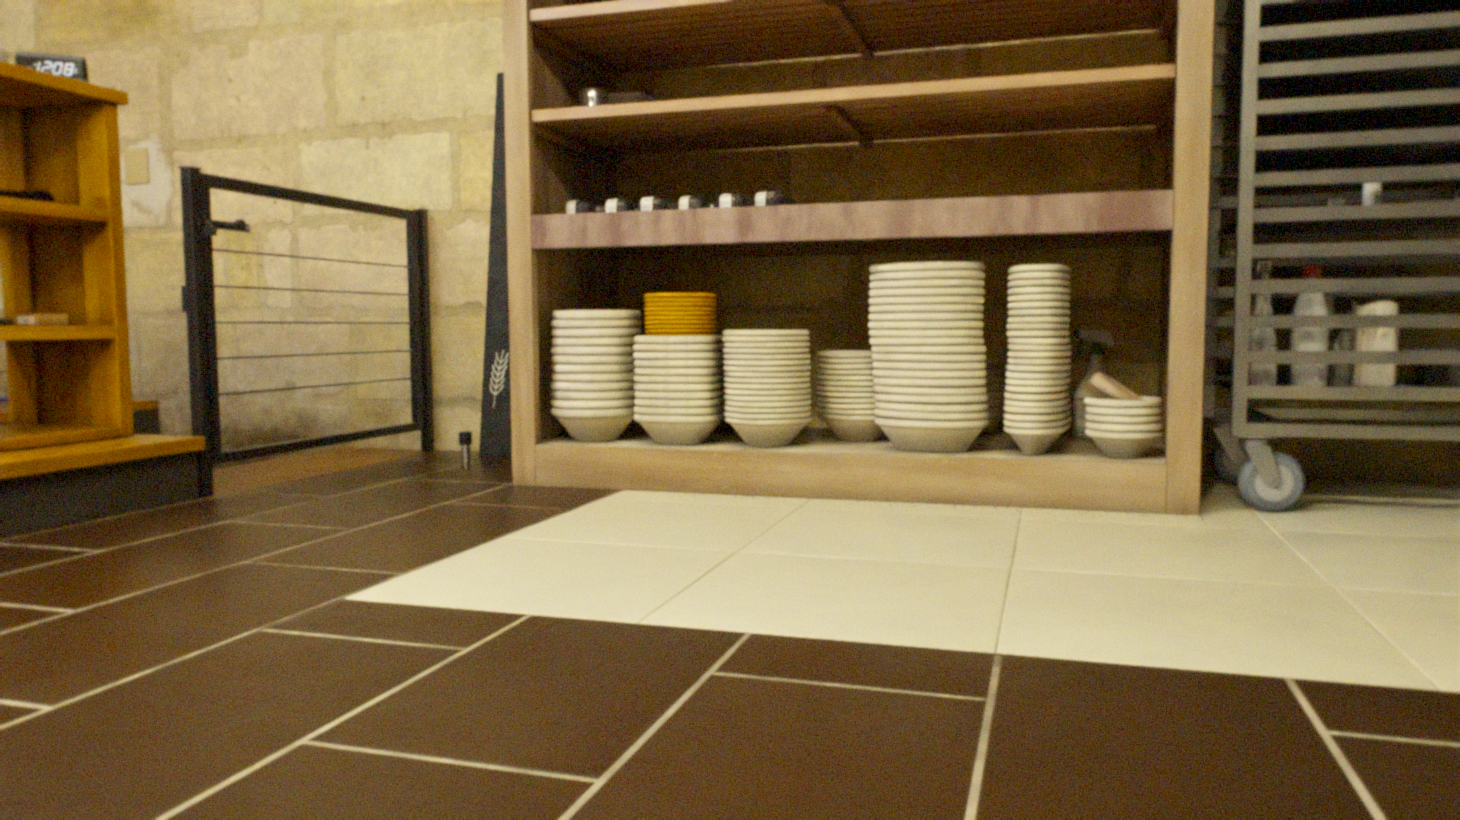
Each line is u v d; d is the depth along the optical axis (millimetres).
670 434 2499
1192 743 963
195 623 1373
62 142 2358
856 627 1339
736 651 1243
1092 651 1235
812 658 1215
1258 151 2097
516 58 2470
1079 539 1879
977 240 2751
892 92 2232
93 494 2139
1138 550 1785
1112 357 2722
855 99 2261
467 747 963
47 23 3661
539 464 2532
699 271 3032
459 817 825
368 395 3390
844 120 2436
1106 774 897
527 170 2483
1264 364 2154
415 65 3251
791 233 2307
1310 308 2207
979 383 2294
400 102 3274
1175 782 881
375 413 3389
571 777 900
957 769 909
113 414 2356
